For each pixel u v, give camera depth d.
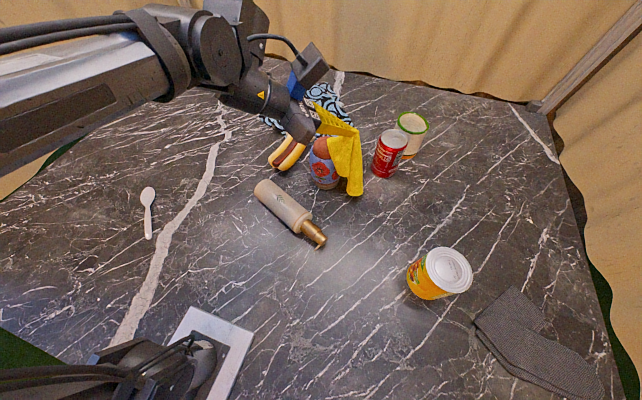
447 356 0.389
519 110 0.737
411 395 0.362
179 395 0.265
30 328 0.412
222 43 0.204
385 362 0.385
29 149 0.111
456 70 0.751
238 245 0.495
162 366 0.257
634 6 0.504
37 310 0.428
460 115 0.725
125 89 0.146
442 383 0.370
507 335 0.394
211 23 0.186
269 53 0.955
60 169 0.611
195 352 0.322
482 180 0.588
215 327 0.402
